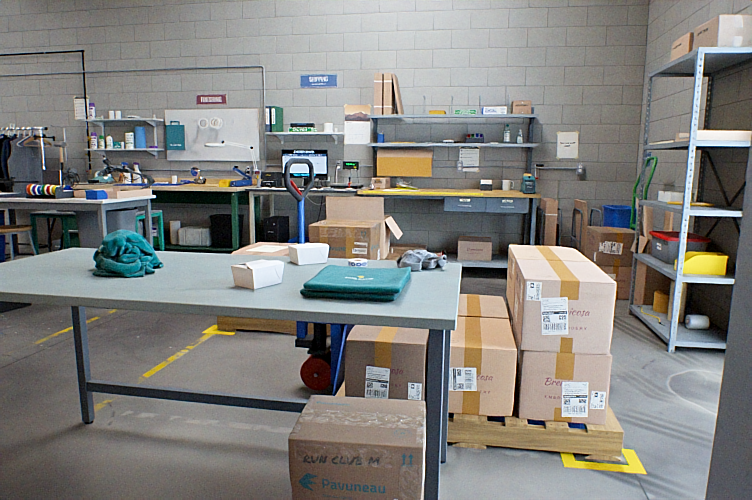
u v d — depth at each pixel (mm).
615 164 5710
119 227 4524
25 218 7104
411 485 1678
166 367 3053
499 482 1973
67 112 6741
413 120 6007
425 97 5943
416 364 2246
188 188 5793
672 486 1943
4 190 6514
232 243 6198
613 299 2062
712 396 2717
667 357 3280
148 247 1837
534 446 2170
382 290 1440
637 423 2431
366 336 2322
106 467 2035
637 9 5427
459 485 1954
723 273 3341
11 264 1923
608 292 2061
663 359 3246
